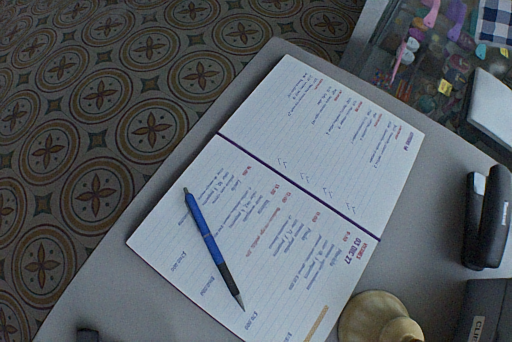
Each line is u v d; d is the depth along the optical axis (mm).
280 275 247
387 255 263
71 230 999
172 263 248
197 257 251
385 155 300
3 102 1242
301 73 343
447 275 254
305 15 1530
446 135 323
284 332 227
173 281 241
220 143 299
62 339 218
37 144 1146
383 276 255
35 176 1083
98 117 1210
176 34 1435
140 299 240
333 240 261
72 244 978
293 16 1521
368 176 289
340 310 235
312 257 254
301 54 367
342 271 249
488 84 425
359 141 306
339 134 308
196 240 257
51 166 1105
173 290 245
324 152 299
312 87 334
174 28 1456
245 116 314
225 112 325
